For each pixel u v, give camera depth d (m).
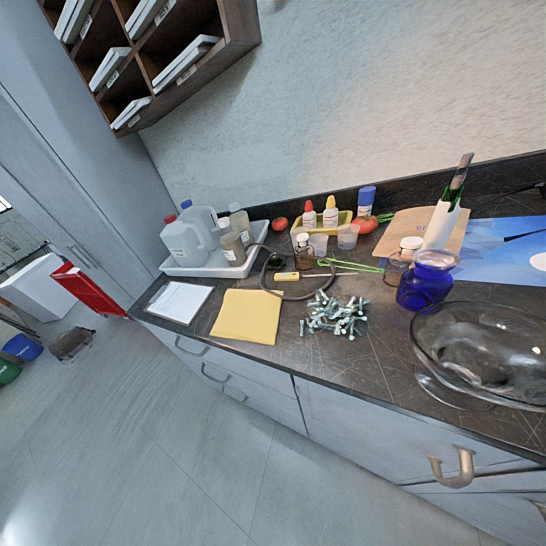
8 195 0.985
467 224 0.408
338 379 0.301
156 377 1.484
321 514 0.724
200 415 1.153
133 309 0.703
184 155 0.759
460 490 0.390
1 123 0.558
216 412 1.130
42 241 5.807
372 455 0.536
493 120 0.383
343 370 0.307
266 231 0.694
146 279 0.901
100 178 0.668
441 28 0.342
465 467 0.263
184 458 1.027
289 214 0.707
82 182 0.625
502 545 0.560
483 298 0.302
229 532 0.781
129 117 0.522
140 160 0.788
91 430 1.374
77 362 2.030
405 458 0.423
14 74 0.485
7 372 2.213
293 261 0.544
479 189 0.444
